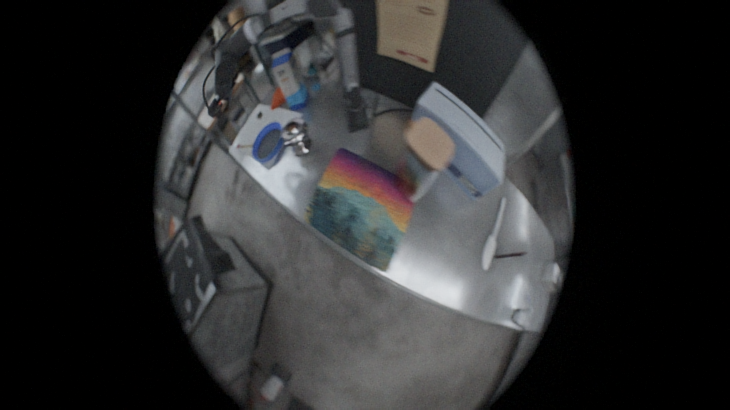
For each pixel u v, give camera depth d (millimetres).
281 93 608
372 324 1080
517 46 124
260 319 889
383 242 418
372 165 486
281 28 724
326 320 1091
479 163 329
